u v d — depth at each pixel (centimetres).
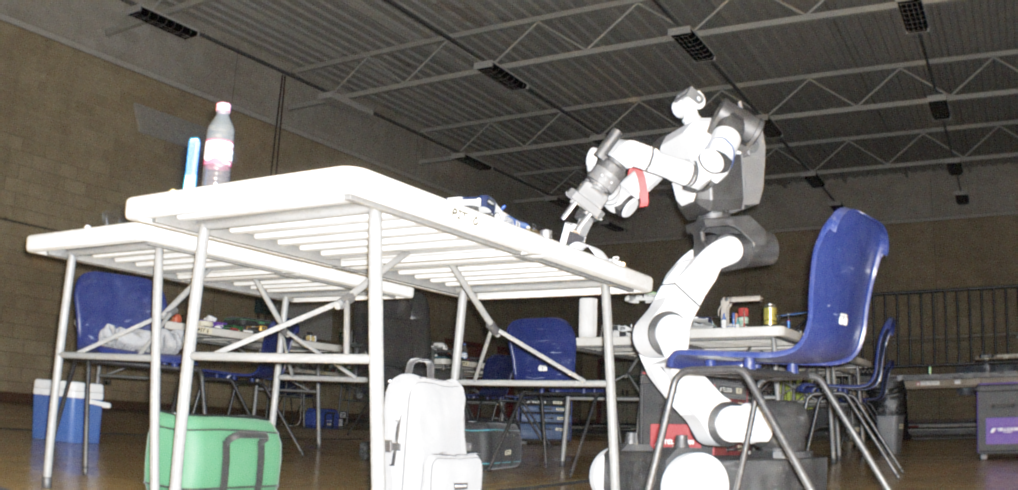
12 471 289.8
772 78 1951.7
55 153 1433.8
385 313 590.5
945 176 2579.1
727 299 555.5
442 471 226.0
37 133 1404.8
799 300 2742.7
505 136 2459.8
